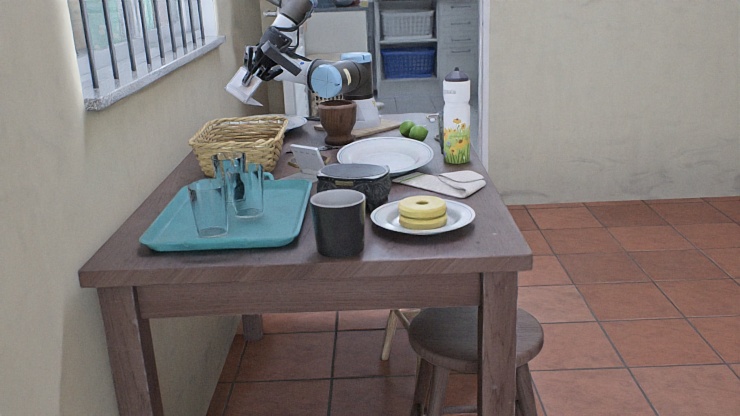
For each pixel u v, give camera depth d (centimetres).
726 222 338.4
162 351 170.1
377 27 660.9
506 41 347.5
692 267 291.7
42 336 110.6
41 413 109.3
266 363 234.4
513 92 355.3
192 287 124.2
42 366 110.2
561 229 338.0
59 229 118.0
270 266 118.7
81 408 123.7
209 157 166.3
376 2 653.9
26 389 105.1
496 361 126.8
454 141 170.5
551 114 358.9
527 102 357.0
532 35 346.6
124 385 128.0
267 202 148.7
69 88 124.0
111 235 140.7
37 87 112.2
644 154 365.7
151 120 168.7
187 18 239.2
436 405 151.5
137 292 124.5
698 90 355.5
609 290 274.9
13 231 103.1
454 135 170.0
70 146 123.5
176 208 146.0
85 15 136.3
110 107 142.9
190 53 195.4
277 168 174.9
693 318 251.4
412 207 130.4
